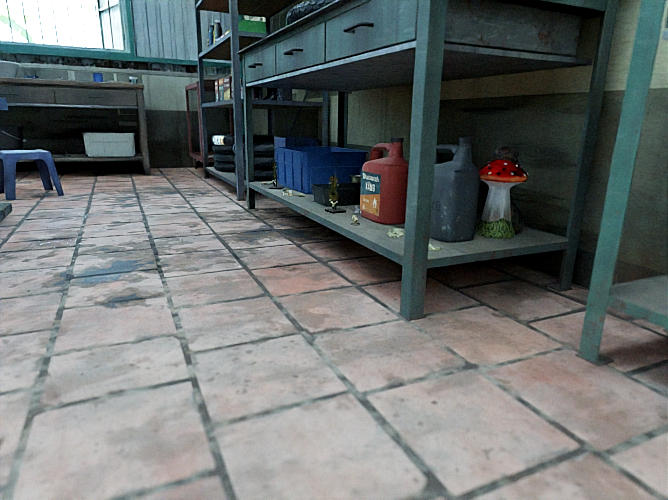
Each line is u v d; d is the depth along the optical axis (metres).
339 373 0.945
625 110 0.882
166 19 4.520
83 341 1.055
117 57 4.363
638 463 0.705
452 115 1.958
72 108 4.312
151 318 1.183
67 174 4.109
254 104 3.033
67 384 0.884
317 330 1.132
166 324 1.150
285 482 0.655
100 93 3.836
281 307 1.274
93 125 4.419
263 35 2.744
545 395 0.878
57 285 1.402
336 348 1.046
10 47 4.008
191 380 0.910
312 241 1.973
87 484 0.645
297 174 2.245
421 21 1.030
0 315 1.183
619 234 0.917
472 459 0.707
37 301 1.277
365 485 0.652
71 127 4.347
